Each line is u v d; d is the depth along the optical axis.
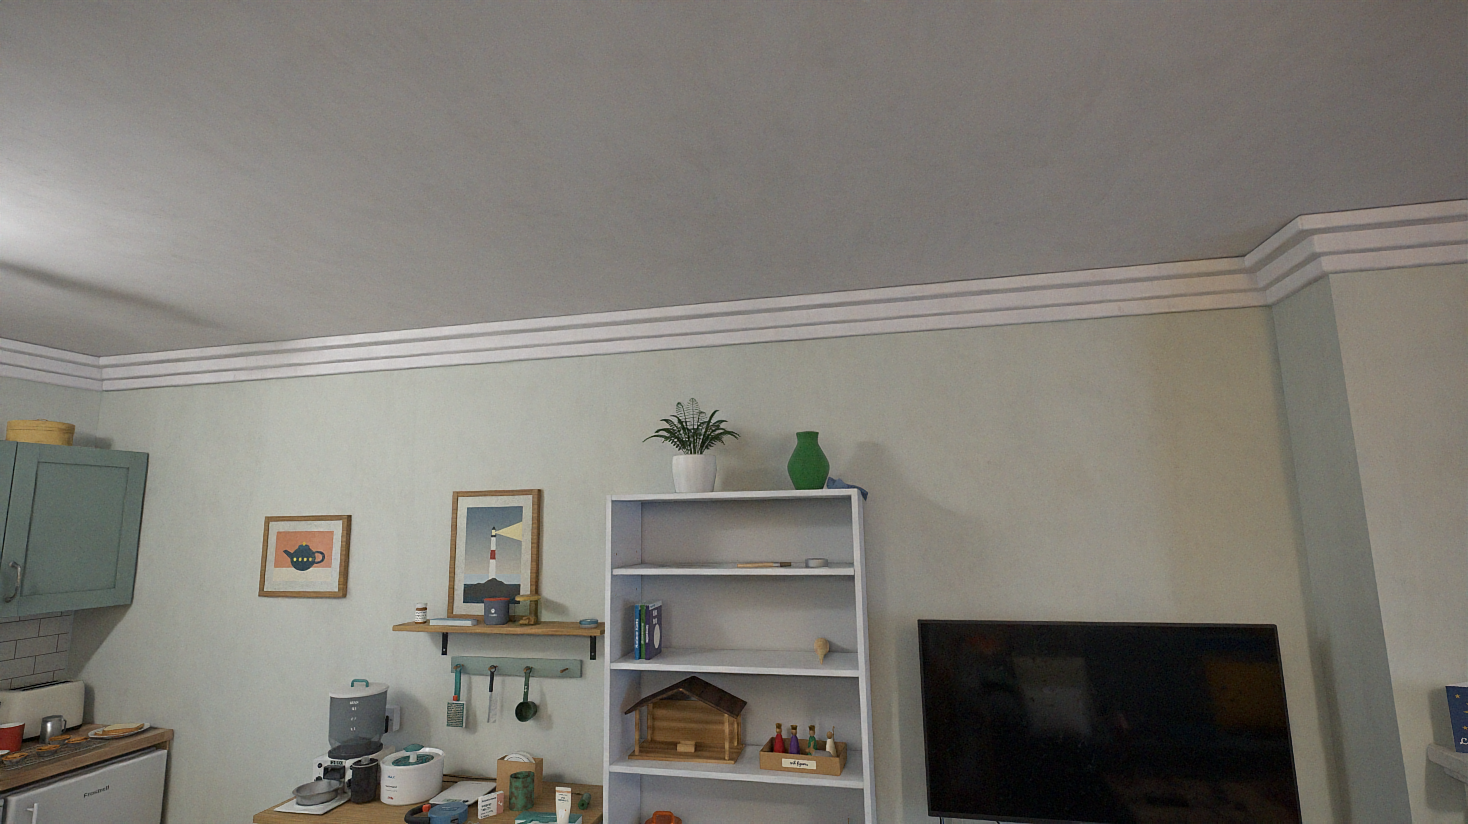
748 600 2.388
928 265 2.173
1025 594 2.217
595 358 2.678
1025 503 2.256
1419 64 1.225
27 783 2.438
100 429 3.190
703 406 2.551
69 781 2.477
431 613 2.675
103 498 2.914
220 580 2.918
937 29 1.120
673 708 2.352
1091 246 2.040
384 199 1.671
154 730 2.833
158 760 2.774
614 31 1.112
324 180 1.574
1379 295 1.855
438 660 2.640
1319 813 1.962
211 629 2.892
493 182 1.598
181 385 3.104
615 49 1.154
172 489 3.045
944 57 1.188
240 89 1.241
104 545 2.908
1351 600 1.865
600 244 1.966
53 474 2.744
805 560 2.177
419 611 2.550
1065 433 2.260
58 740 2.594
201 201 1.664
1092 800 1.981
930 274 2.254
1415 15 1.102
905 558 2.315
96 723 2.954
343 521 2.796
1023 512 2.254
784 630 2.346
